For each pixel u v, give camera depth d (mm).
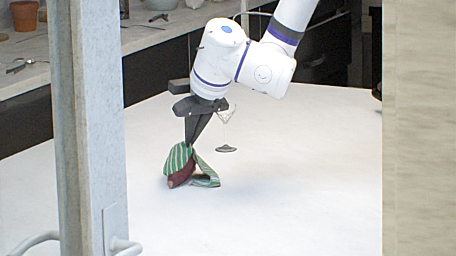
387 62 806
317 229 3087
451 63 776
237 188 3411
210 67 3245
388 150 818
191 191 3398
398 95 795
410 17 781
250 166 3600
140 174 3557
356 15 7316
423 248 808
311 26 6342
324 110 4173
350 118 4068
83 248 2167
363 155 3671
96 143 2131
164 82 4839
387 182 822
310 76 5915
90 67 2092
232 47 3209
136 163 3660
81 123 2117
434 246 805
